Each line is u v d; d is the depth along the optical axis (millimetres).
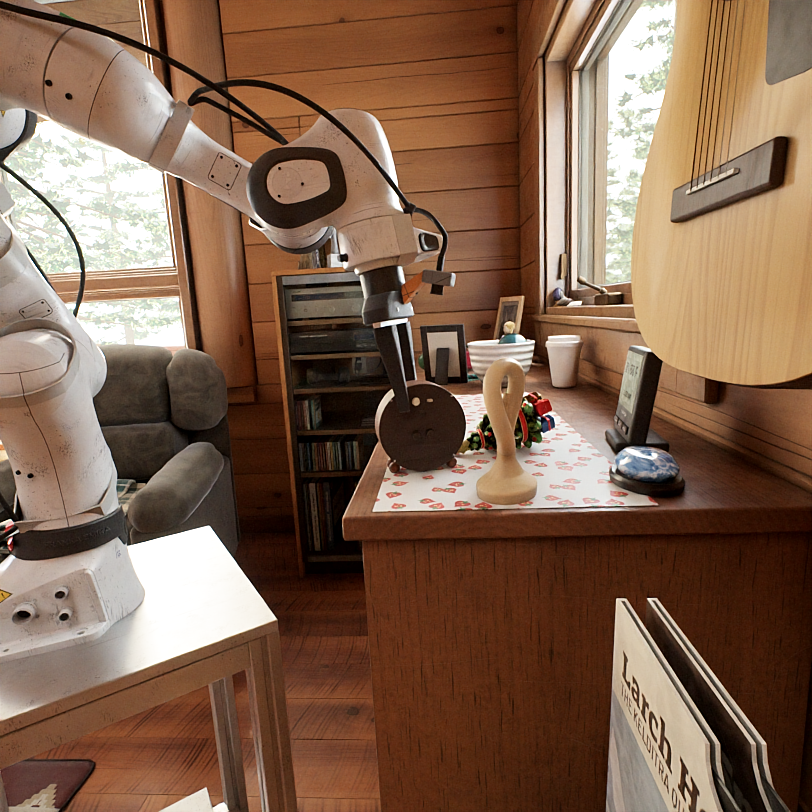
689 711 281
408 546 554
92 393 665
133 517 1562
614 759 402
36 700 551
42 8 536
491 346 1294
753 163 347
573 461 689
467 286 2482
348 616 1964
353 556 2243
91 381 657
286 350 2100
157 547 914
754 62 363
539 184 1836
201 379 2186
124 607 703
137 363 2136
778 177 328
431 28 2295
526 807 602
